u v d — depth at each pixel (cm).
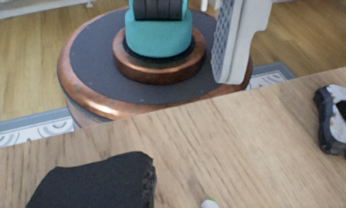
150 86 77.2
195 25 98.9
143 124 28.0
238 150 26.0
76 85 77.4
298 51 167.4
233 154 25.7
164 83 77.3
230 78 12.3
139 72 75.5
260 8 10.3
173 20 76.0
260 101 30.4
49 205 19.4
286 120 28.6
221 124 28.1
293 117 28.9
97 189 19.7
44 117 127.8
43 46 166.1
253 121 28.5
